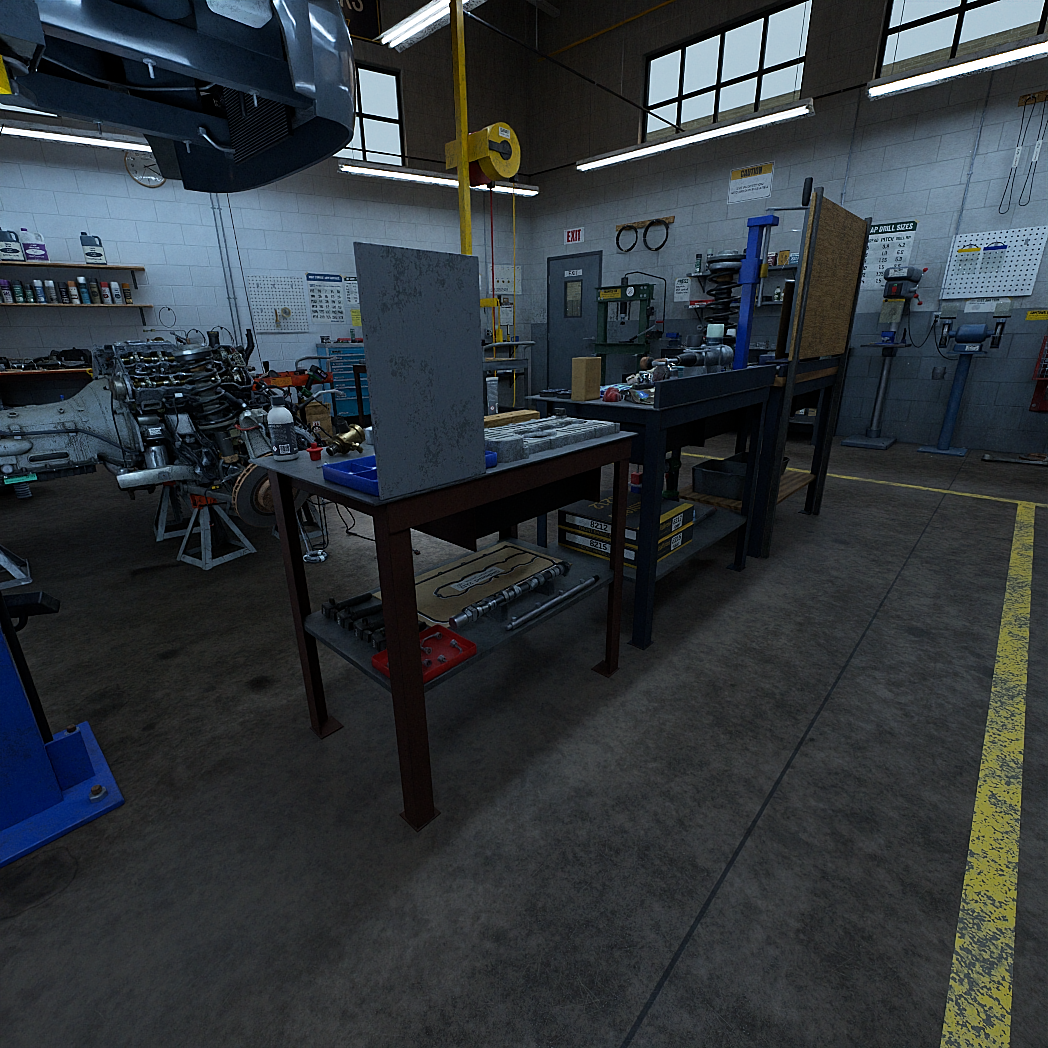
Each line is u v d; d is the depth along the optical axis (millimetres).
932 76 3879
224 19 2181
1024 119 4251
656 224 6425
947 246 4740
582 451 1386
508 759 1434
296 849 1192
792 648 1913
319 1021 892
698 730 1528
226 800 1321
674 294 6505
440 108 6657
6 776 1211
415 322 934
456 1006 909
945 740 1476
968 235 4618
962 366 4627
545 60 6890
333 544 2934
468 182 3768
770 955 976
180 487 2553
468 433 1080
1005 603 2198
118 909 1072
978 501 3485
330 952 991
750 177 5643
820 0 4911
